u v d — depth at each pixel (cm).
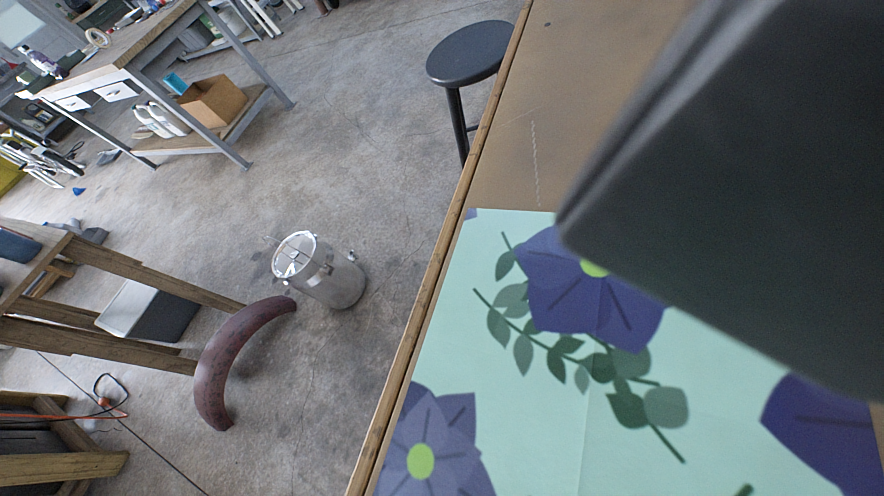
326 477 106.7
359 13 321.2
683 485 14.4
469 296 22.8
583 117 27.6
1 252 94.7
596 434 16.4
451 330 22.0
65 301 234.3
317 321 141.5
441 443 18.7
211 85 242.7
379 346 124.4
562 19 36.1
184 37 437.9
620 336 18.2
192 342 163.5
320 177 197.9
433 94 200.0
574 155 25.9
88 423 160.5
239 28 409.4
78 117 257.0
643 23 30.9
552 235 22.9
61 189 379.0
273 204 201.4
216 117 228.8
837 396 14.1
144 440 142.3
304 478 109.1
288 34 369.9
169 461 132.0
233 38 219.7
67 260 249.1
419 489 17.9
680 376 16.3
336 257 124.2
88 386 175.3
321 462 109.8
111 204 298.5
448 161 163.9
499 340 20.5
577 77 30.4
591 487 15.4
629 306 18.8
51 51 524.0
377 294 137.3
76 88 211.2
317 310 144.7
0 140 311.1
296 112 257.1
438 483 17.7
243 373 141.5
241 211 210.7
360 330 131.2
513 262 22.9
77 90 213.3
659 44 28.8
